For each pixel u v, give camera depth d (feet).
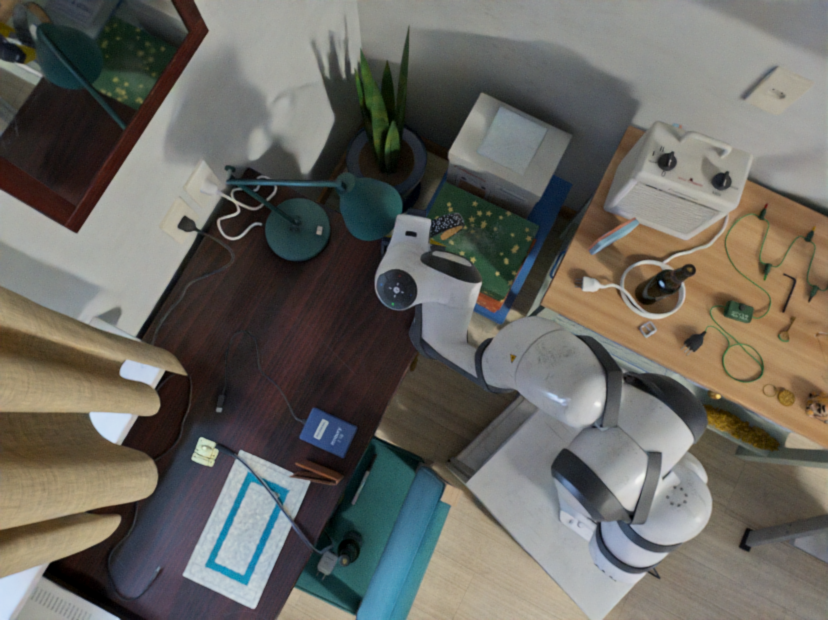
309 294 4.729
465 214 5.693
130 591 4.333
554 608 6.613
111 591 4.333
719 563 6.699
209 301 4.718
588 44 4.617
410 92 6.565
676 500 2.503
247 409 4.567
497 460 4.525
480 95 5.586
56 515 2.584
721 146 4.073
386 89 5.674
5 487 2.204
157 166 3.892
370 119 5.596
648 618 6.595
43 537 2.775
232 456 4.472
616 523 3.149
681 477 2.547
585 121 5.515
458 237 5.652
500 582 6.660
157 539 4.397
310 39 5.049
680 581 6.664
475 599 6.628
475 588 6.649
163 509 4.435
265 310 4.705
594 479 2.411
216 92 4.116
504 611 6.606
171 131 3.851
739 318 4.729
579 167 6.283
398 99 5.651
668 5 3.952
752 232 4.926
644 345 4.757
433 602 6.622
